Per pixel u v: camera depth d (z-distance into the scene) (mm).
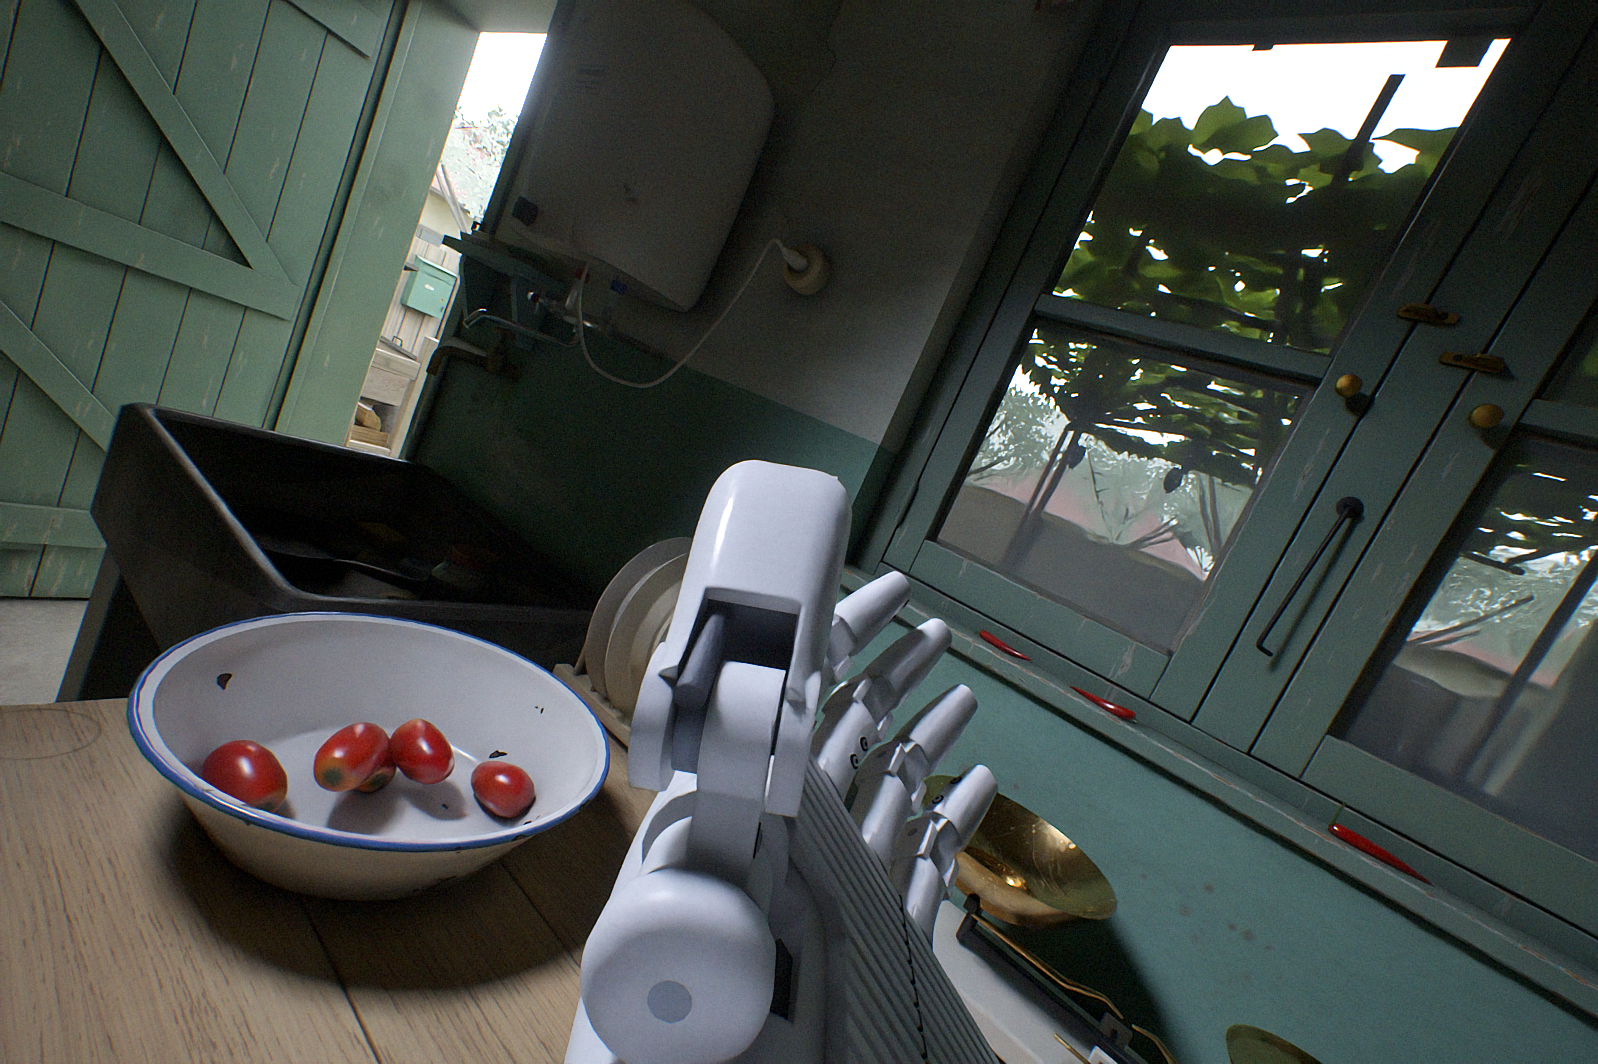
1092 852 723
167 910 419
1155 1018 676
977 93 901
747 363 1063
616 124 905
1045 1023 595
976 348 924
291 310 1957
